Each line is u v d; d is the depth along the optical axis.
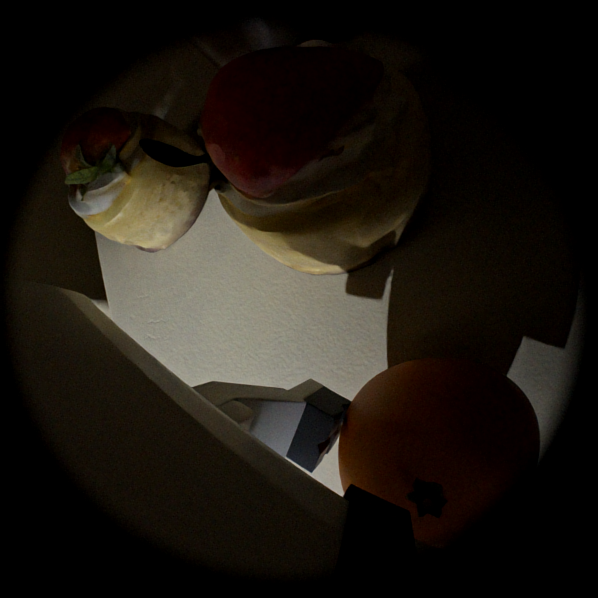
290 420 0.063
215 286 0.131
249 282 0.123
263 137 0.052
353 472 0.052
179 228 0.141
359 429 0.056
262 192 0.065
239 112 0.051
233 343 0.121
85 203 0.117
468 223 0.088
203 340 0.129
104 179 0.110
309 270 0.102
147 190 0.117
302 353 0.106
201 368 0.127
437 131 0.097
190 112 0.167
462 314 0.085
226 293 0.127
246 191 0.066
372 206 0.069
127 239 0.135
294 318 0.110
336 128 0.054
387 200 0.072
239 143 0.054
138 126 0.112
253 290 0.121
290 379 0.107
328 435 0.062
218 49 0.123
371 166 0.062
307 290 0.110
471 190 0.089
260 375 0.113
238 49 0.121
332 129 0.054
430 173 0.082
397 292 0.095
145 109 0.198
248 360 0.116
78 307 0.052
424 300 0.090
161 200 0.124
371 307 0.098
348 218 0.070
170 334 0.139
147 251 0.157
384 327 0.095
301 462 0.065
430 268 0.091
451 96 0.096
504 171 0.084
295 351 0.108
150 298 0.151
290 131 0.052
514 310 0.078
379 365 0.093
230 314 0.124
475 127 0.090
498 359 0.078
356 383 0.096
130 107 0.213
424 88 0.101
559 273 0.073
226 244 0.132
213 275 0.133
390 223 0.079
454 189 0.091
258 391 0.061
